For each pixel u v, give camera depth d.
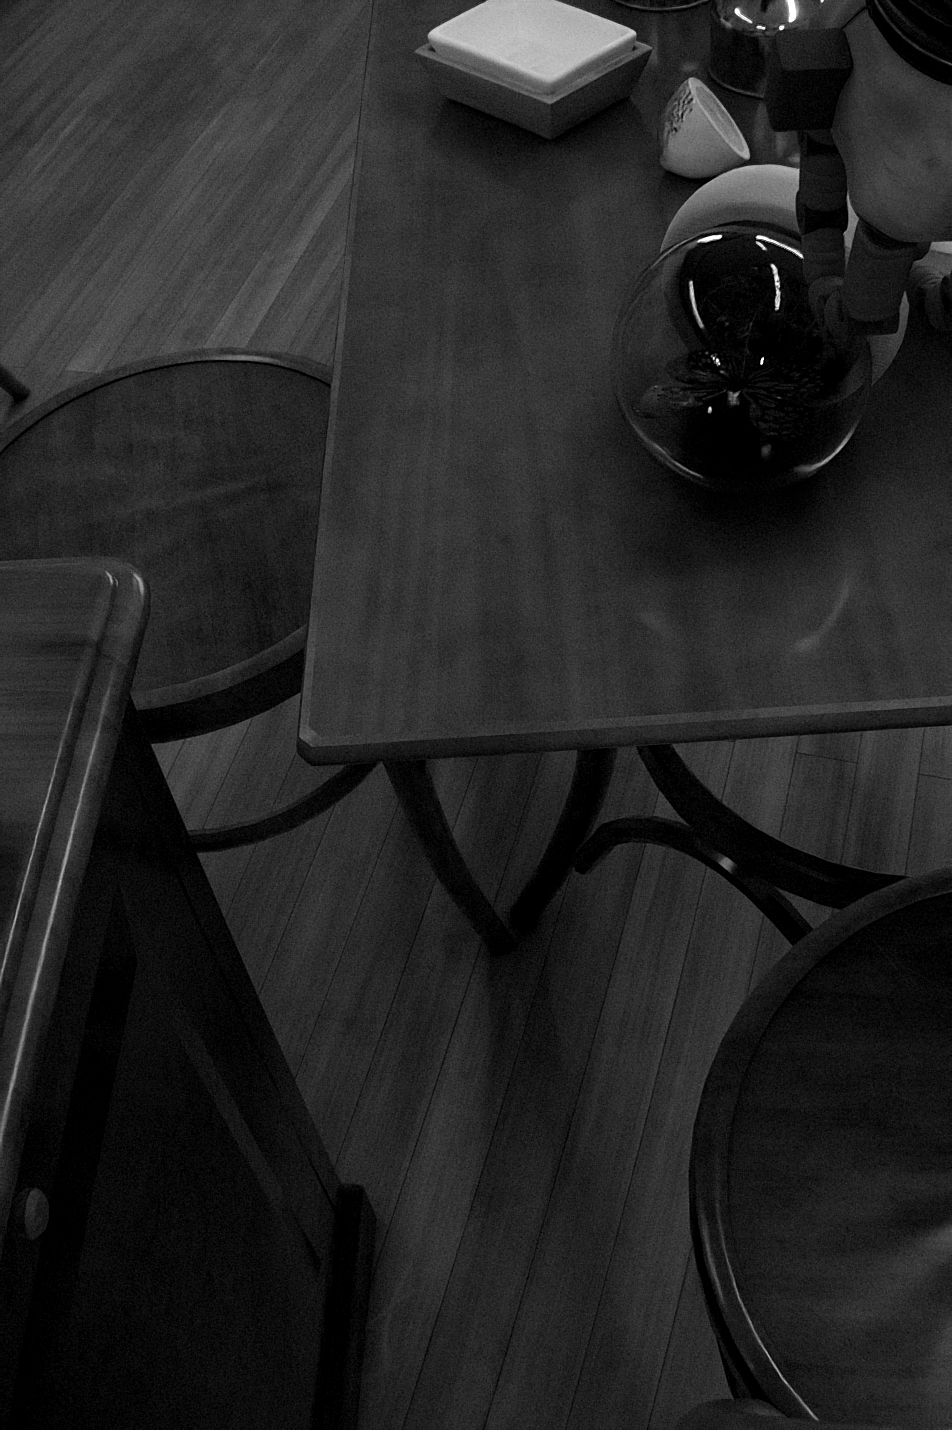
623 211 0.845
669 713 0.617
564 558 0.678
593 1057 1.333
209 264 2.168
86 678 0.628
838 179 0.493
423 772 1.231
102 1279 0.632
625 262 0.813
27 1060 0.529
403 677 0.645
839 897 1.025
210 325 2.070
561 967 1.393
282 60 2.565
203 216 2.256
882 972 0.848
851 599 0.644
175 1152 0.743
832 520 0.675
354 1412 1.144
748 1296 0.741
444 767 1.550
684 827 1.113
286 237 2.188
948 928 0.859
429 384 0.764
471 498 0.708
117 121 2.497
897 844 1.431
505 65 0.876
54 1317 0.583
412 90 0.963
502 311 0.796
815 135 0.476
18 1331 0.556
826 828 1.452
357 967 1.417
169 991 0.757
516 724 0.623
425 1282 1.222
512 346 0.777
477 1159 1.286
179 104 2.506
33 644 0.641
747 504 0.687
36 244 2.272
